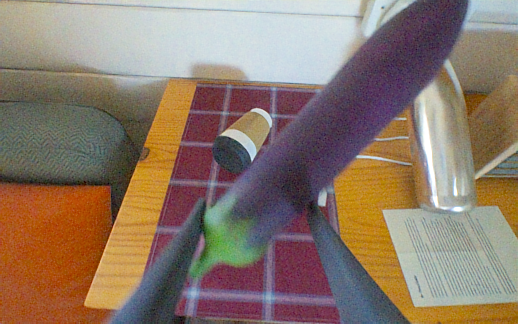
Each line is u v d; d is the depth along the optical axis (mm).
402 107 146
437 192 343
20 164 424
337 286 87
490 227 377
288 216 118
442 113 332
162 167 423
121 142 477
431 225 376
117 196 529
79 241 450
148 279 75
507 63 487
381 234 368
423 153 351
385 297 72
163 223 369
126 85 574
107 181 483
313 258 346
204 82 544
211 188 402
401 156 447
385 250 355
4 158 418
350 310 76
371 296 72
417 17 151
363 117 133
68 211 430
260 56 500
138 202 388
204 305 312
